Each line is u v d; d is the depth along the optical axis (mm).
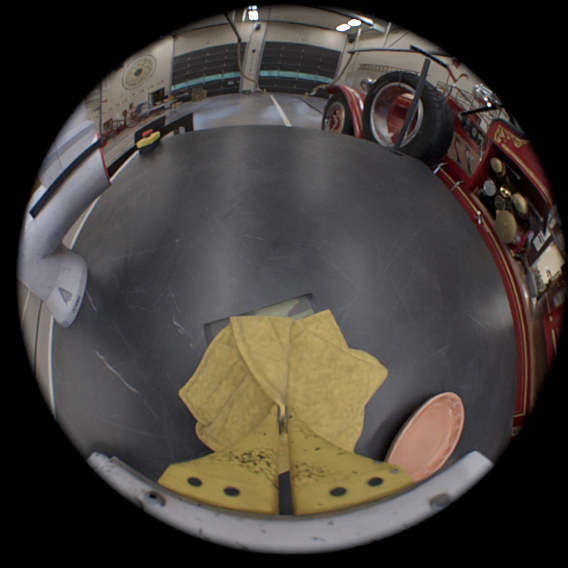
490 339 235
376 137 1161
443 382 190
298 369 154
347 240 289
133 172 343
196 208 283
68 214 91
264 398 122
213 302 212
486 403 155
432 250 320
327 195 342
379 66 3049
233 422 117
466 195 747
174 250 239
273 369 121
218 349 164
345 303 235
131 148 822
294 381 150
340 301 236
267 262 249
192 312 202
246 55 3953
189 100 5958
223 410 129
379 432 156
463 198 781
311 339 166
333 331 192
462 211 496
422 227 352
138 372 152
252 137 463
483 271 340
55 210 59
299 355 159
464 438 123
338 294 240
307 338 166
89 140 62
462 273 309
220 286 223
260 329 151
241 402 126
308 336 167
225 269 236
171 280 217
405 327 229
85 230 230
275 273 243
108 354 148
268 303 222
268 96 5827
